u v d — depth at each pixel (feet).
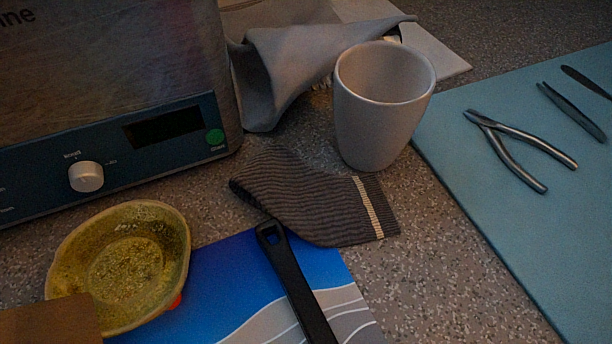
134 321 0.844
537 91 1.363
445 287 0.950
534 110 1.304
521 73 1.424
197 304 0.918
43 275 0.975
